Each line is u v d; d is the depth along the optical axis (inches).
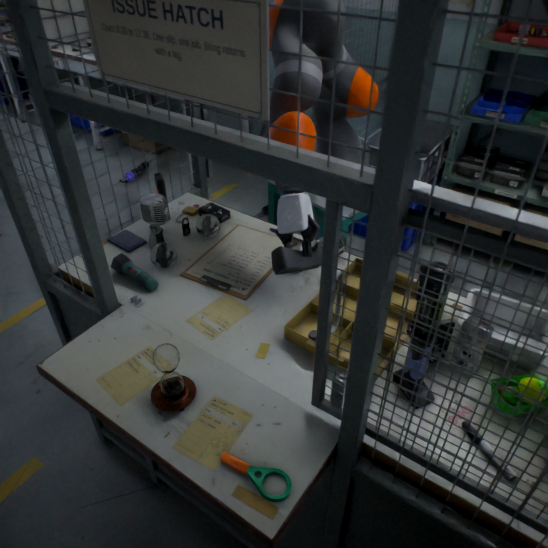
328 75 61.04
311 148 50.59
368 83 65.05
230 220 65.24
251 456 37.73
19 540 66.41
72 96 34.93
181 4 25.53
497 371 44.48
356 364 31.51
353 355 31.23
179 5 25.64
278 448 38.28
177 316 50.32
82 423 81.16
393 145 22.11
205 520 68.54
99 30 30.20
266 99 25.47
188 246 60.39
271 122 53.36
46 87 36.41
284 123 49.40
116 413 40.88
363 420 35.13
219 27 24.88
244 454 37.87
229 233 62.51
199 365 45.06
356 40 124.53
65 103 35.79
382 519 40.97
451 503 36.37
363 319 29.01
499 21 103.69
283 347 46.86
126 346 46.97
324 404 39.33
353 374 32.21
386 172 23.03
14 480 73.23
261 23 23.35
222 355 46.04
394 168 22.67
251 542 62.11
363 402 33.21
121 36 29.34
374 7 117.80
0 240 124.39
